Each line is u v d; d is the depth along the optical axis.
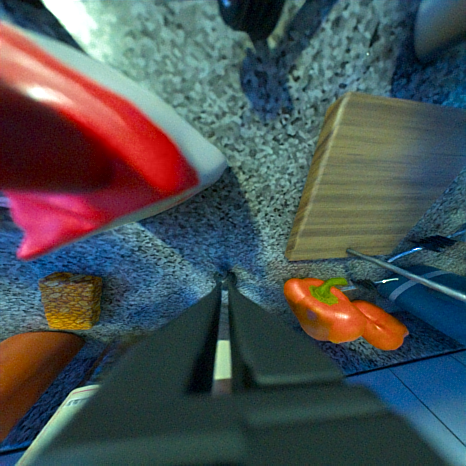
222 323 0.151
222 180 0.095
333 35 0.066
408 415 0.160
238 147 0.086
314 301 0.127
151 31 0.058
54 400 0.162
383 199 0.106
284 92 0.075
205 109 0.074
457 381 0.190
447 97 0.087
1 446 0.132
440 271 0.177
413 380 0.191
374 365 0.200
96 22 0.055
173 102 0.070
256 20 0.052
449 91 0.086
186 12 0.057
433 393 0.178
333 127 0.076
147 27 0.057
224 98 0.072
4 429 0.107
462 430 0.150
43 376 0.133
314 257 0.132
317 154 0.089
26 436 0.138
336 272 0.179
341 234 0.121
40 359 0.136
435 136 0.085
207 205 0.103
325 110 0.082
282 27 0.062
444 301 0.152
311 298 0.131
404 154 0.089
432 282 0.081
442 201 0.137
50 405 0.158
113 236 0.106
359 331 0.109
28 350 0.136
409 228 0.130
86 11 0.053
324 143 0.082
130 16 0.055
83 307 0.125
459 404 0.169
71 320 0.133
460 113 0.080
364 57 0.072
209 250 0.127
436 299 0.157
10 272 0.110
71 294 0.114
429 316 0.161
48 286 0.107
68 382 0.178
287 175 0.100
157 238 0.112
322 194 0.096
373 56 0.072
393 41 0.070
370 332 0.174
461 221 0.159
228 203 0.105
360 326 0.107
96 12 0.054
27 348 0.137
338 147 0.080
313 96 0.077
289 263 0.155
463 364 0.211
